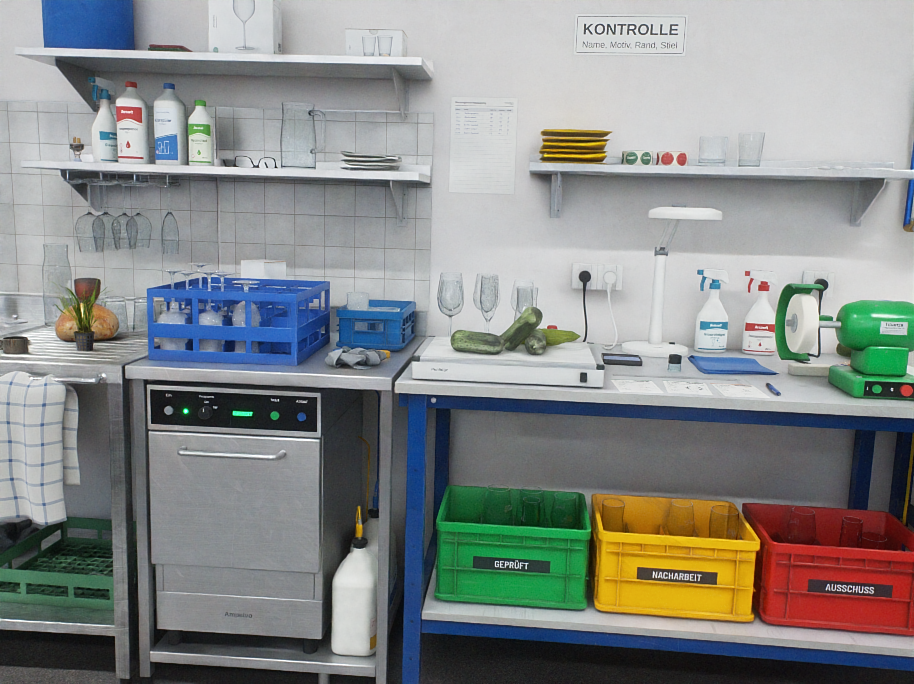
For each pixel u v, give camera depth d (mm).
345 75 2616
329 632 2418
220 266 2803
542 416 2791
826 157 2591
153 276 2821
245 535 2218
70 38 2459
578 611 2176
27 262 2850
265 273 2599
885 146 2572
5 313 2869
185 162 2641
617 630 2108
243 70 2590
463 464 2840
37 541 2645
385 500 2173
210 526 2222
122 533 2233
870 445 2639
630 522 2418
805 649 2080
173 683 2335
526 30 2606
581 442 2794
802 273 2650
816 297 2658
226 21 2491
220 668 2413
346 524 2536
